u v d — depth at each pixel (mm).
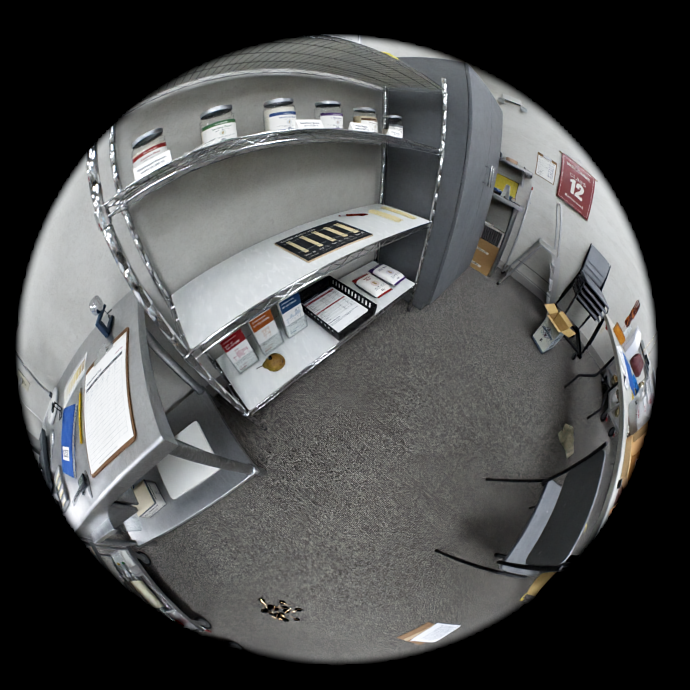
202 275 637
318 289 1185
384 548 637
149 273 469
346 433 991
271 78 183
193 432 768
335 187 811
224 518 703
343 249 672
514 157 796
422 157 679
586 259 760
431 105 366
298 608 383
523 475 728
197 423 795
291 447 952
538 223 1137
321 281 1162
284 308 877
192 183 406
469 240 1205
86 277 272
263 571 538
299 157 586
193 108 156
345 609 389
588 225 541
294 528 711
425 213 932
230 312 515
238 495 790
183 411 835
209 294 567
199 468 676
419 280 1285
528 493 646
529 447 821
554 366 1127
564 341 1275
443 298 1528
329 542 671
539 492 618
